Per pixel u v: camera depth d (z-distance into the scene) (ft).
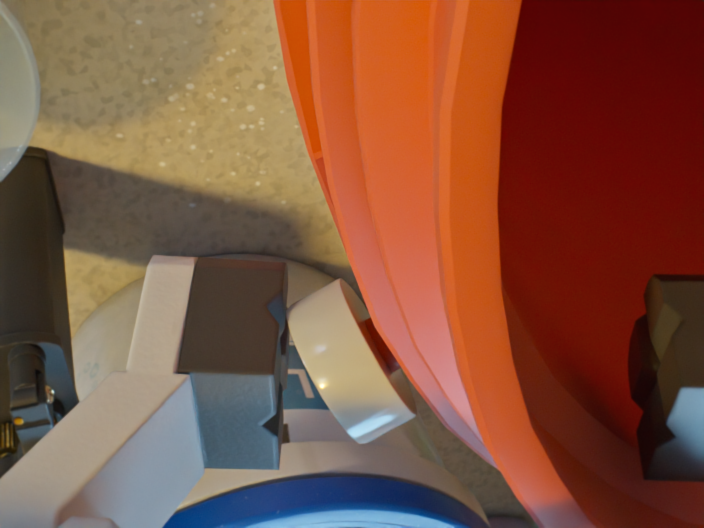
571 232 0.578
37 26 0.891
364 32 0.276
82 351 1.033
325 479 0.803
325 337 0.366
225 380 0.360
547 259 0.523
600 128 0.711
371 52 0.279
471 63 0.232
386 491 0.811
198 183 1.015
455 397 0.358
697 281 0.390
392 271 0.322
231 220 1.047
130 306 1.025
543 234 0.551
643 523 0.393
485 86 0.236
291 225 1.068
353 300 0.389
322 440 0.859
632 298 0.549
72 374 0.826
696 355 0.366
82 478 0.324
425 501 0.825
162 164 0.992
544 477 0.317
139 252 1.042
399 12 0.272
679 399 0.362
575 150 0.676
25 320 0.766
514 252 0.486
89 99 0.940
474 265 0.264
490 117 0.241
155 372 0.356
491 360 0.284
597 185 0.646
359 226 0.328
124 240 1.030
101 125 0.957
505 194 0.559
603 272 0.557
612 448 0.402
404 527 0.825
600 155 0.680
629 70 0.779
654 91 0.756
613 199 0.638
